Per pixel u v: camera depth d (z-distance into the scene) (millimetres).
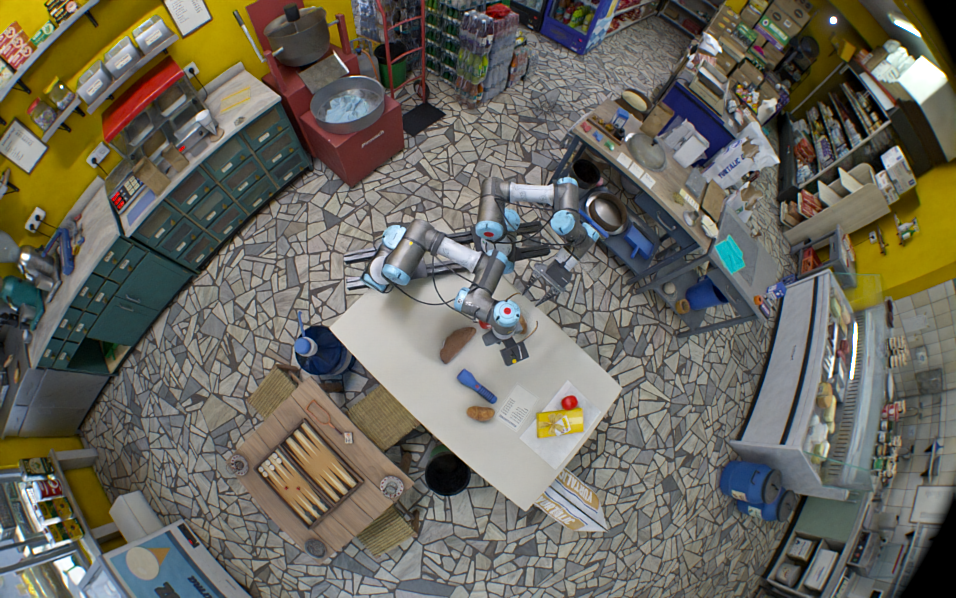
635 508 1541
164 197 1279
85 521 824
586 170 1930
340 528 1088
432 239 773
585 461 1662
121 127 898
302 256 2017
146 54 843
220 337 1807
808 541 957
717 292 1670
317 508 1102
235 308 1877
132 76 985
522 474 985
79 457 1158
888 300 834
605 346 1906
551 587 1360
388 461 1209
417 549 1457
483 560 1441
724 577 1226
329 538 1066
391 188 2211
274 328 1854
